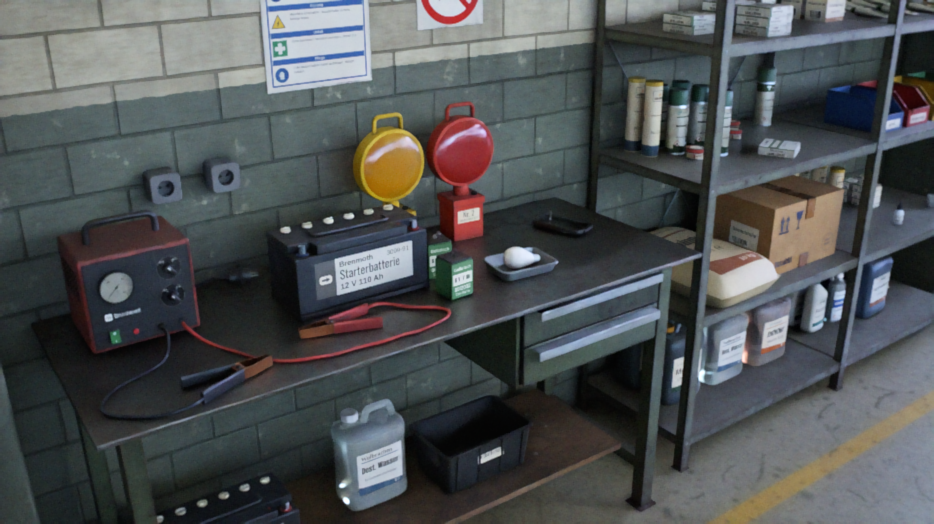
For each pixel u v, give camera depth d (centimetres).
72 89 193.5
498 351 224.7
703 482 282.4
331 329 195.0
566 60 273.9
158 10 199.0
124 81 199.5
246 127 220.2
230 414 243.0
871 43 369.0
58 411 214.1
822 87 357.6
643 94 280.6
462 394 292.1
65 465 219.3
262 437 251.4
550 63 270.6
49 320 202.9
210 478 245.5
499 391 301.9
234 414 243.7
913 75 353.6
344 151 238.5
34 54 186.7
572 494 277.7
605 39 280.6
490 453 250.2
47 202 197.8
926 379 341.3
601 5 270.3
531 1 259.1
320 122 231.7
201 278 225.6
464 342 237.7
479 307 208.0
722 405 303.5
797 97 349.6
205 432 240.1
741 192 305.4
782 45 251.5
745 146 293.5
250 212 228.0
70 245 185.4
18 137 190.0
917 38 377.9
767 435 307.0
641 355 309.5
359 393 267.0
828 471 286.6
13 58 184.6
